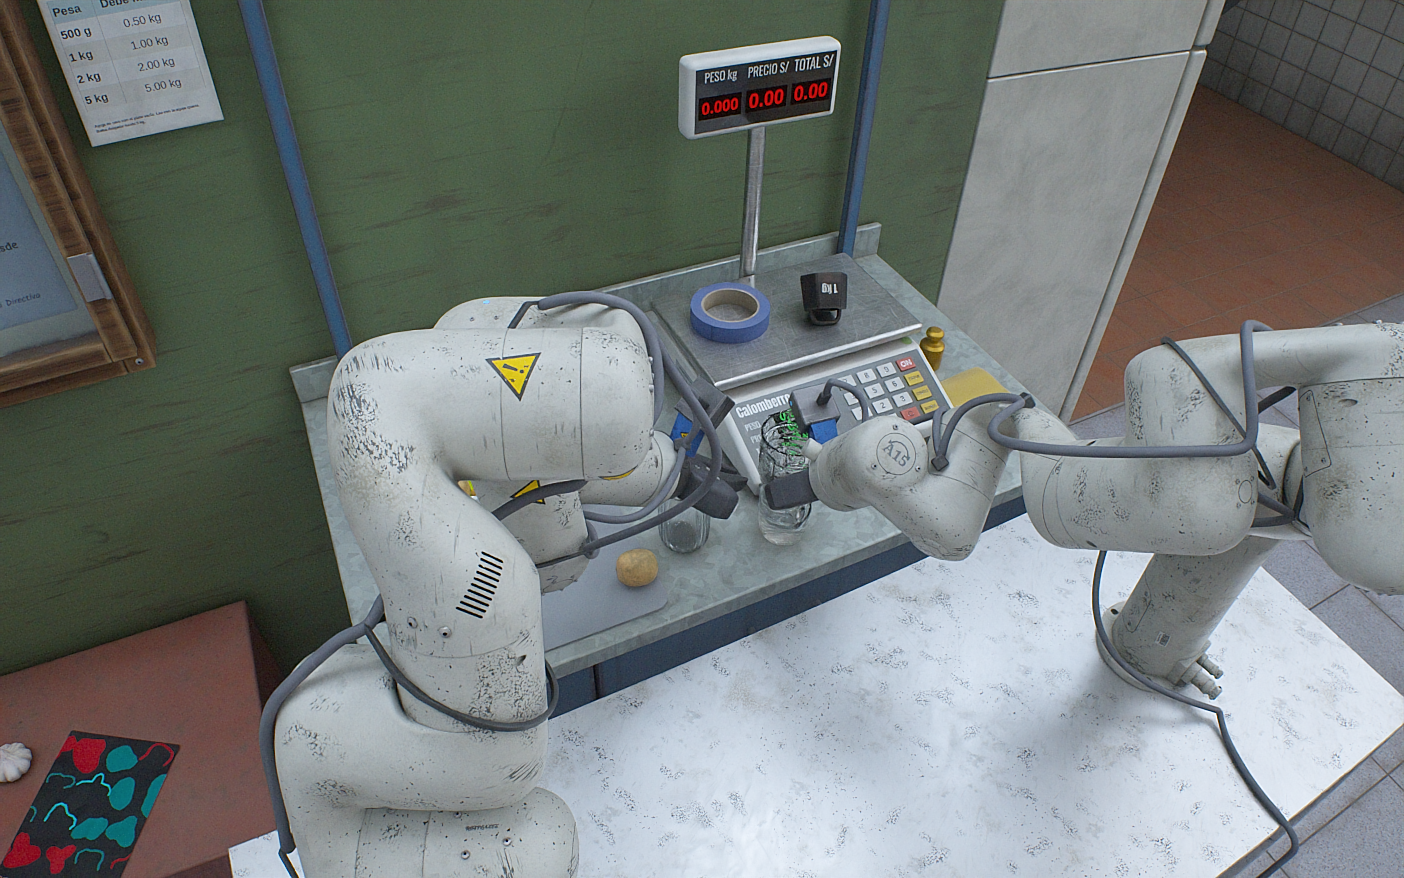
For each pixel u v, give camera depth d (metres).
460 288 1.322
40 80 0.871
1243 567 0.839
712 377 1.182
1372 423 0.518
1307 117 4.209
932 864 0.832
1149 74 1.731
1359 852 1.676
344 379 0.456
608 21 1.165
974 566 1.101
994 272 1.906
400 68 1.084
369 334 1.301
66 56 0.890
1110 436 2.581
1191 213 3.602
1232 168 3.945
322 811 0.497
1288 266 3.331
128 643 1.401
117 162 0.999
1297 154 4.110
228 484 1.350
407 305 1.300
